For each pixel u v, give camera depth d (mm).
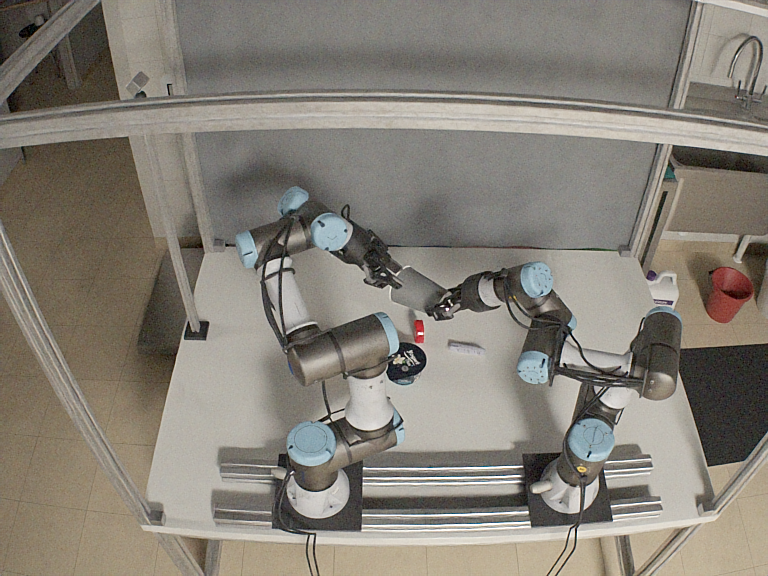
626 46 1444
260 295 1782
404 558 2019
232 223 1872
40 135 614
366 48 1484
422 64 1508
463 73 1526
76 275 2950
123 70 2391
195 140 1651
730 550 1960
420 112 607
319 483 1207
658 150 1644
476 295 1222
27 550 1952
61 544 1986
